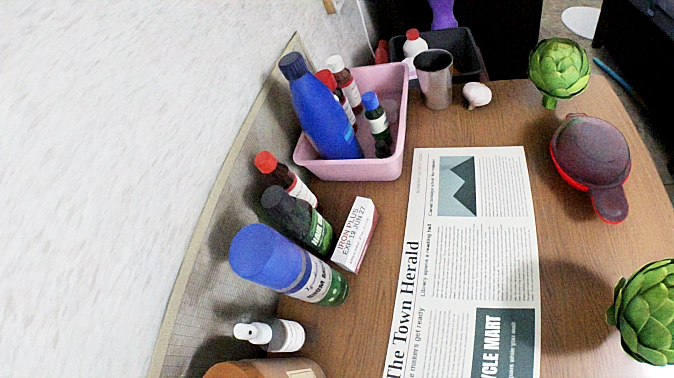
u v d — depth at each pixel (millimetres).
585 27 1575
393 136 504
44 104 131
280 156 444
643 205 284
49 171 134
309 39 575
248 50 381
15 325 86
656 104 911
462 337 278
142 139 220
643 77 985
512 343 254
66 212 145
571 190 342
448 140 466
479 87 453
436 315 304
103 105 181
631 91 1135
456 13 852
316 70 586
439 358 271
